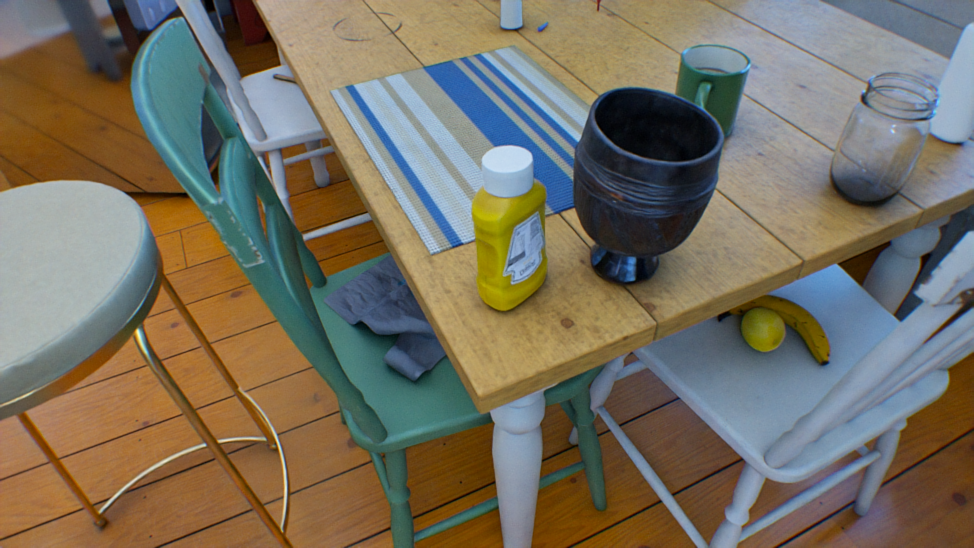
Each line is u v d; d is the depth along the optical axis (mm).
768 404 875
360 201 1993
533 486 885
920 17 1548
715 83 729
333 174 2105
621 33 1026
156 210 2009
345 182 2070
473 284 626
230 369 1534
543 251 594
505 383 540
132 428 1421
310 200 2008
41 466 1356
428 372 940
